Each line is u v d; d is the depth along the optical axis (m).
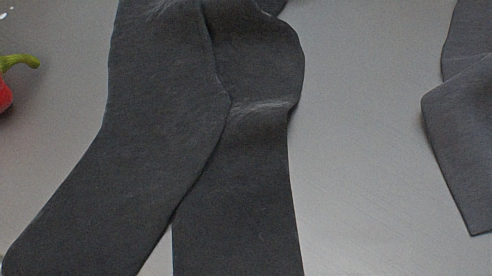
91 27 0.662
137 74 0.623
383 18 0.674
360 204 0.556
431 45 0.654
